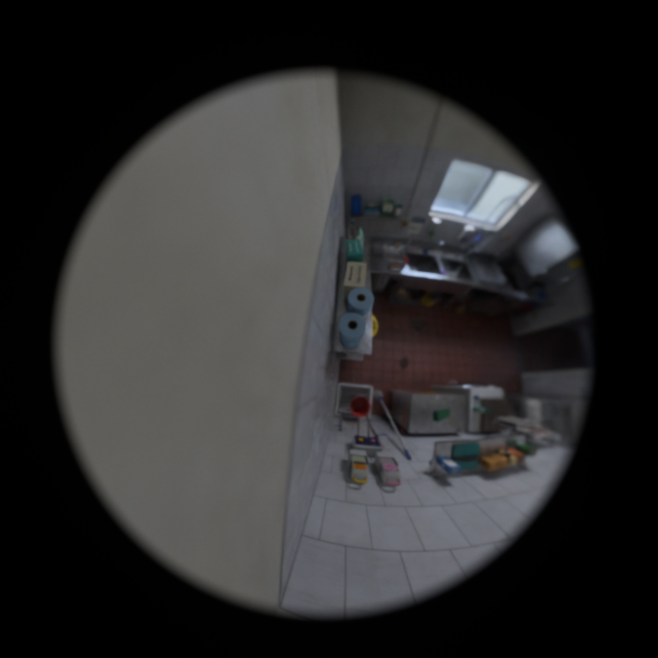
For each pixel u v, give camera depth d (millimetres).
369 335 759
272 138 67
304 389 263
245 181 63
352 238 904
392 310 2418
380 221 1462
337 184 526
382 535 275
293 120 82
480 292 1706
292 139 94
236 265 78
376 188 1069
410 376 2062
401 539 250
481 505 285
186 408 51
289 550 168
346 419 1738
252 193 72
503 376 1656
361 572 167
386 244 1785
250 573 60
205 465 55
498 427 879
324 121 185
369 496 472
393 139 605
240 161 52
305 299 237
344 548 239
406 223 1352
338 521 342
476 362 1859
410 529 280
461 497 361
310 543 252
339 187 626
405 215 1292
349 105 431
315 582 144
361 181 1027
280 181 100
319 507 406
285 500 171
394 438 1148
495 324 1927
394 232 1572
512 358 1679
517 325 1688
